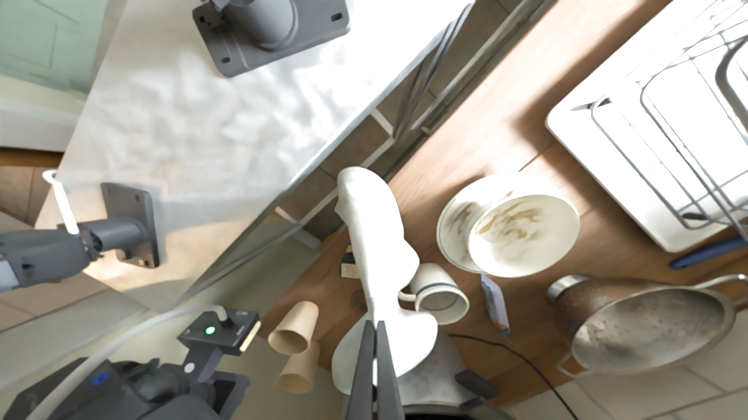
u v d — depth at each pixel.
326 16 0.214
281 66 0.242
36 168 1.248
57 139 0.803
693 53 0.227
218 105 0.263
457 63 0.931
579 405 0.351
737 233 0.310
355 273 0.277
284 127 0.269
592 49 0.233
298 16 0.216
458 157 0.287
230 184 0.305
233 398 0.188
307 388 0.397
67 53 0.888
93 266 0.386
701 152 0.265
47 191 1.308
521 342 0.429
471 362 0.463
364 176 0.267
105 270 0.388
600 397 0.339
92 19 0.911
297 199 1.240
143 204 0.316
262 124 0.269
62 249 0.236
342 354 0.120
